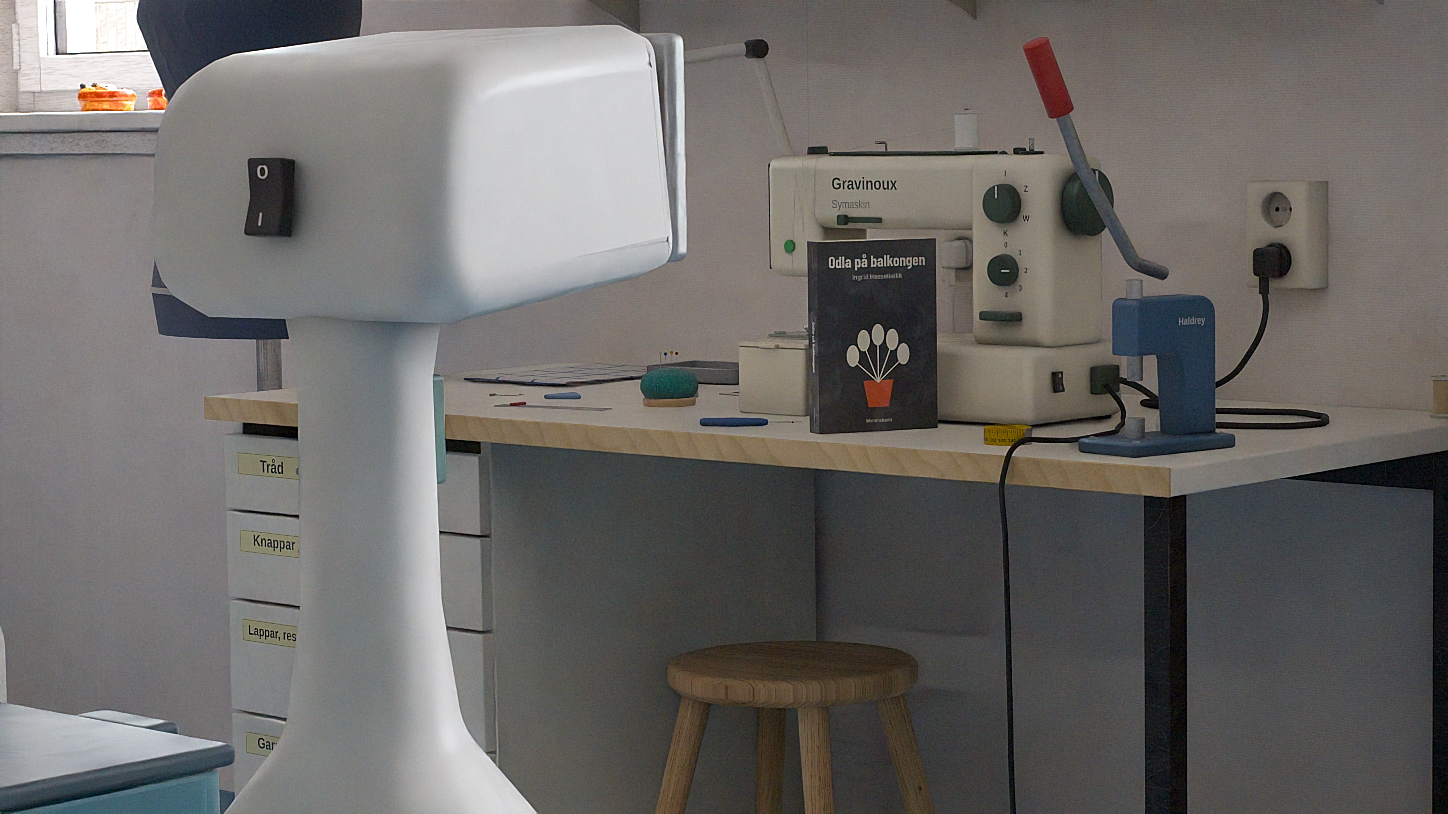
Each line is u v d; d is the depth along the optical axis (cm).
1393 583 363.7
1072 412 349.2
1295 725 373.8
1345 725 369.3
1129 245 317.8
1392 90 358.9
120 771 75.7
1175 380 322.5
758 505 409.5
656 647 397.2
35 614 535.8
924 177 355.8
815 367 343.5
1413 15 356.4
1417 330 359.1
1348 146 363.1
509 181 84.8
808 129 415.9
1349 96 362.6
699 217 429.7
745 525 407.9
